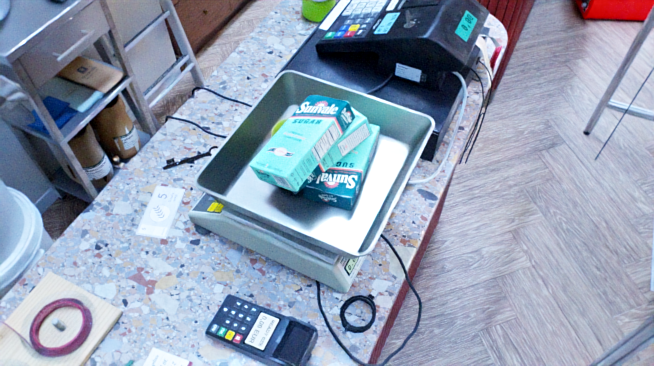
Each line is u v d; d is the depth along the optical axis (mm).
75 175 2023
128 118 2054
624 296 1927
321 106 858
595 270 1994
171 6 2212
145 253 958
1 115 1667
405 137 970
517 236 2089
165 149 1114
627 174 2285
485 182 2257
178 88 2625
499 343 1819
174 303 898
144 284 920
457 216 2149
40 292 894
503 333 1842
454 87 1088
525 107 2542
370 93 1068
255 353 809
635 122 2483
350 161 897
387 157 960
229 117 1173
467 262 2017
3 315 882
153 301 900
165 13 2227
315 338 835
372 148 929
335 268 847
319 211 886
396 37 1027
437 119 1030
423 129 941
